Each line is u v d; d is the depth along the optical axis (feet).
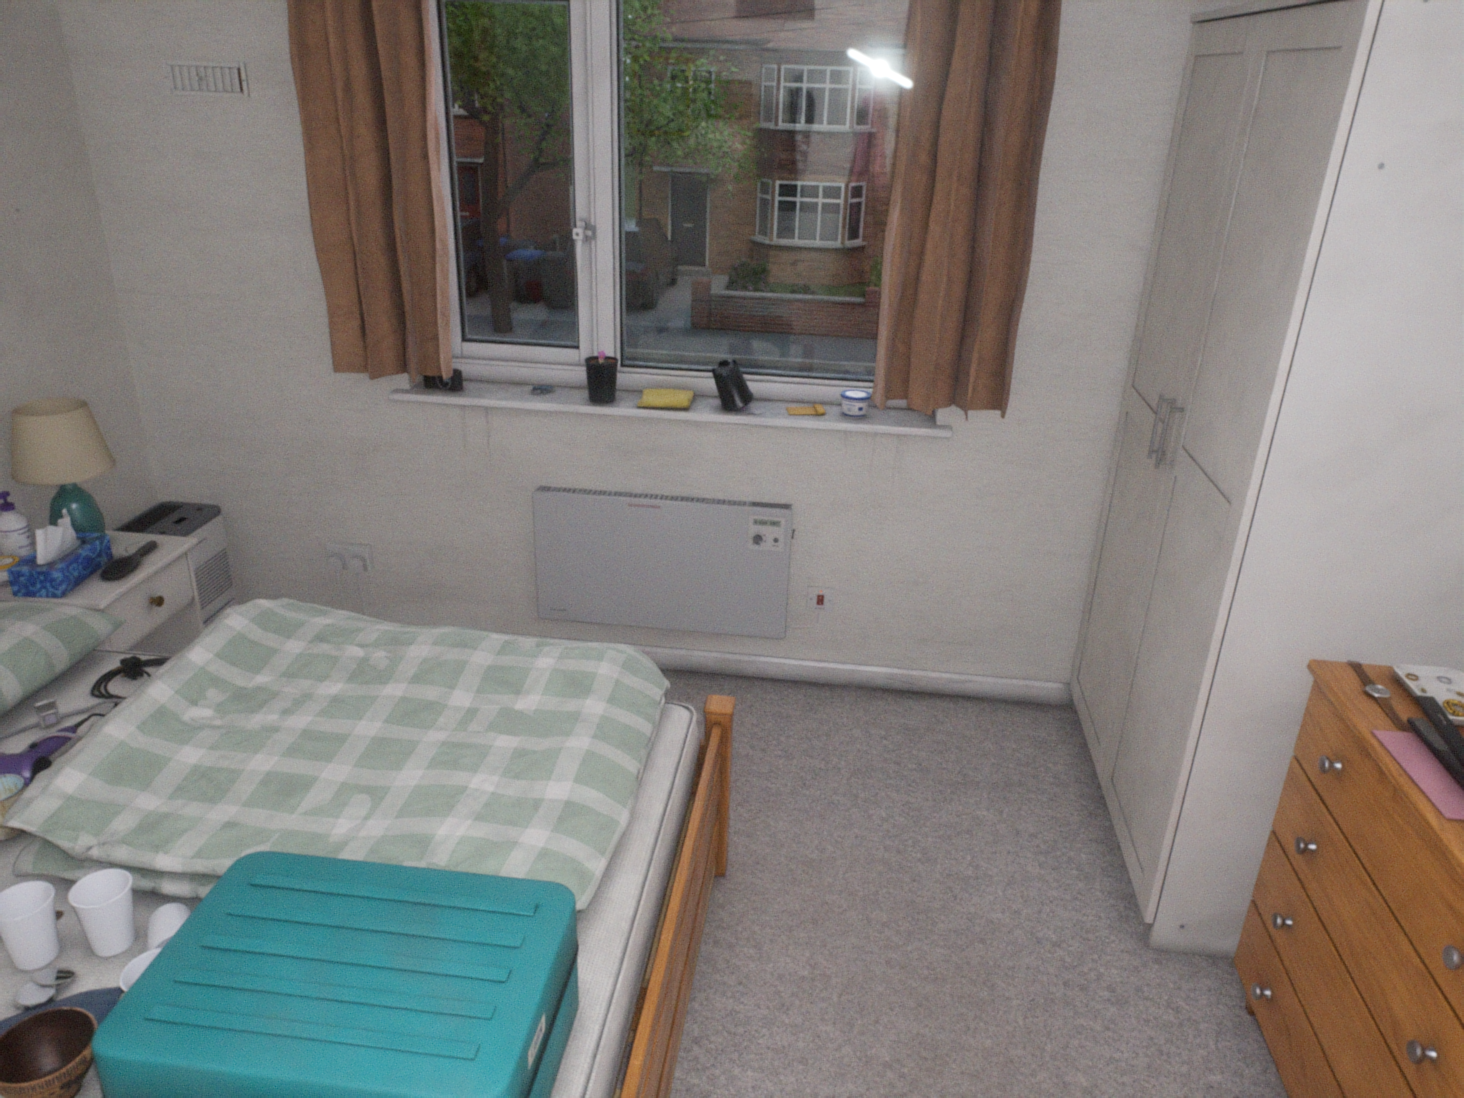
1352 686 6.367
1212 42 8.089
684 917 6.628
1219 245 7.544
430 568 11.591
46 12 9.621
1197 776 7.477
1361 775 5.968
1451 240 5.945
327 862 5.228
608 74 9.821
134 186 10.316
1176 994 7.733
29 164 9.549
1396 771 5.591
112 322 10.743
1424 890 5.280
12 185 9.379
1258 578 6.851
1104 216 9.352
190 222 10.388
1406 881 5.443
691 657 11.575
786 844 9.082
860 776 9.993
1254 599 6.911
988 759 10.309
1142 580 8.770
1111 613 9.723
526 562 11.417
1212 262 7.664
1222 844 7.671
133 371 11.093
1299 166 6.308
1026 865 8.939
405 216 9.777
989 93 8.944
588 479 10.945
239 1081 4.170
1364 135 5.794
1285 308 6.296
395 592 11.766
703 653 11.552
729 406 10.392
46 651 7.692
